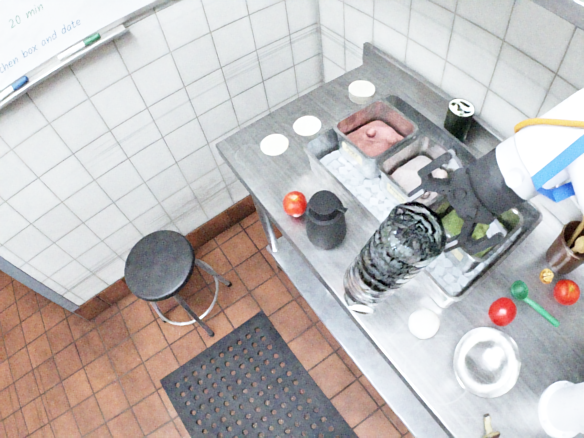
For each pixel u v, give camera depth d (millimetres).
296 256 1659
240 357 1629
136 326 1759
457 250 755
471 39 846
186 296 1823
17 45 789
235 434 1448
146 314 1789
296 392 1524
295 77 1542
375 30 1142
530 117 825
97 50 968
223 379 1591
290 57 1446
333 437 1408
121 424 1502
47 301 1874
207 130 1462
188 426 1482
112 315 1800
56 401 1568
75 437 1470
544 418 629
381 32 1124
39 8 765
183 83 1242
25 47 808
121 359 1672
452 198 475
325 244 879
